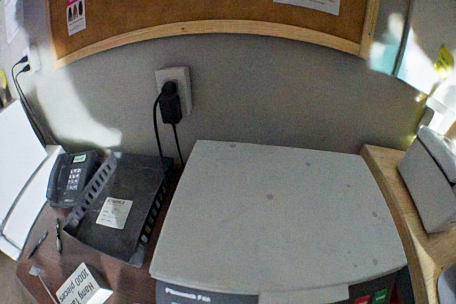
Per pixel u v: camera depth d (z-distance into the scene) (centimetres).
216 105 40.8
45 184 36.1
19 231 20.1
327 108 38.5
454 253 13.5
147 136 48.8
